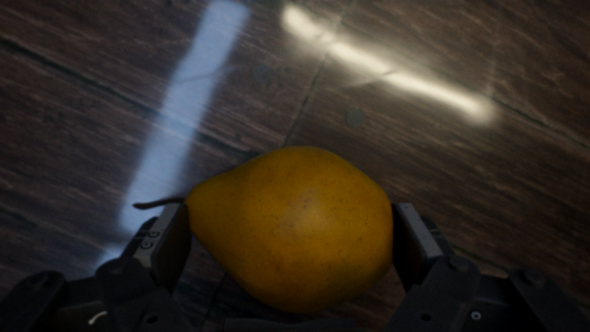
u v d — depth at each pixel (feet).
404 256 0.433
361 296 0.617
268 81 0.573
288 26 0.565
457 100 0.590
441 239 0.425
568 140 0.607
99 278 0.331
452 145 0.598
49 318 0.303
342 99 0.581
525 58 0.589
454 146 0.598
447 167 0.601
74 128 0.565
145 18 0.554
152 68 0.562
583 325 0.285
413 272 0.401
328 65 0.575
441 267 0.351
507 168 0.606
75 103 0.562
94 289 0.342
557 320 0.290
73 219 0.580
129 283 0.326
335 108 0.582
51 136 0.565
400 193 0.602
